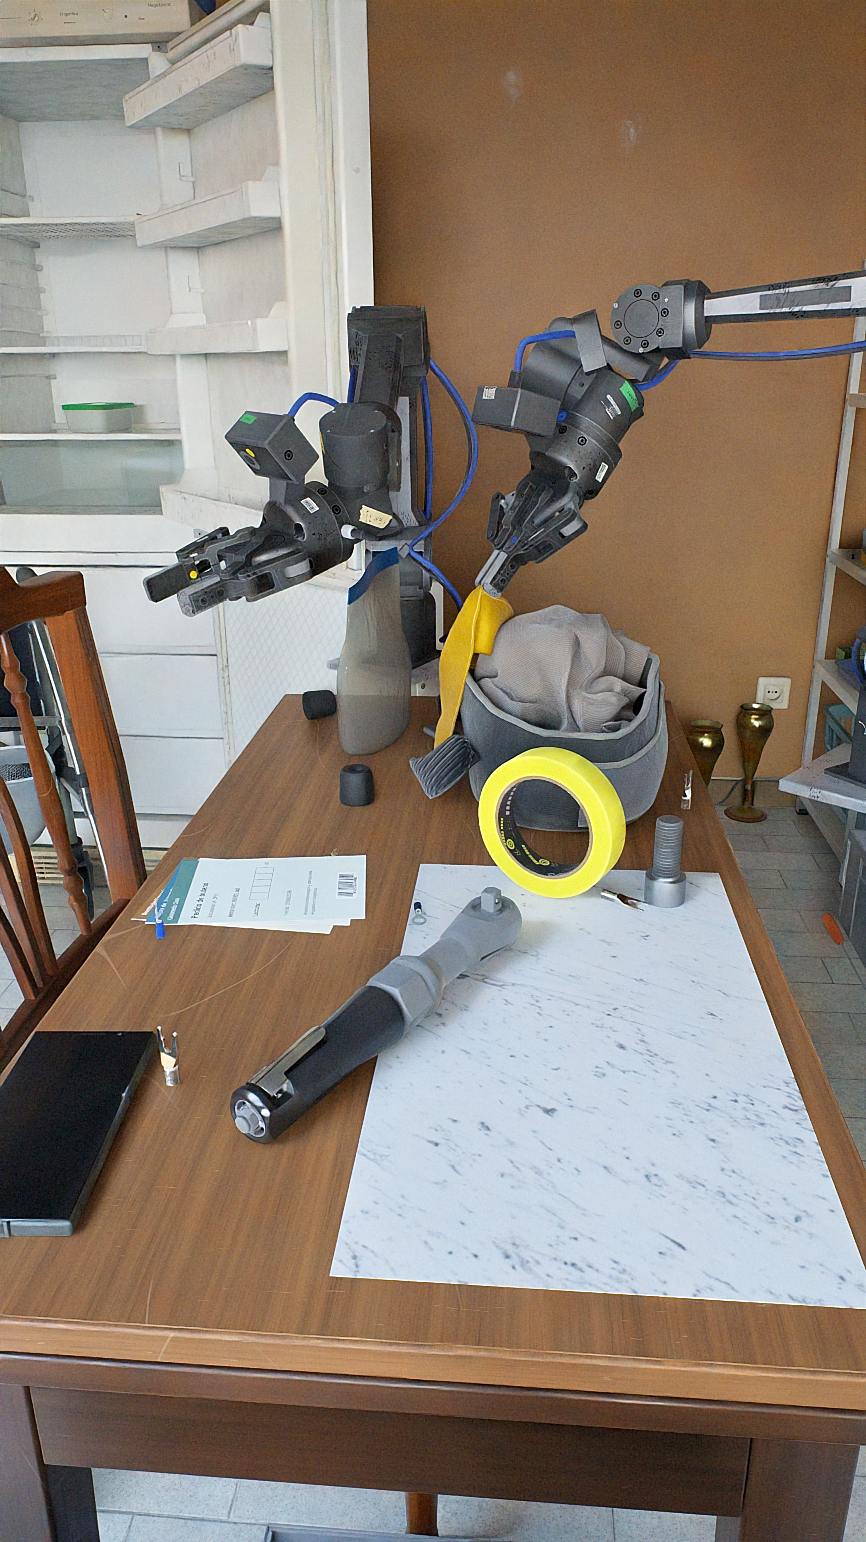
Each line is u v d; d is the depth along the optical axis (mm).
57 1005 672
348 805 973
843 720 2724
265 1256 481
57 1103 568
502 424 914
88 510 2224
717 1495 493
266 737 1156
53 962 1090
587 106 2357
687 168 2384
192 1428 506
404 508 1316
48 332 2489
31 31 1819
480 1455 497
